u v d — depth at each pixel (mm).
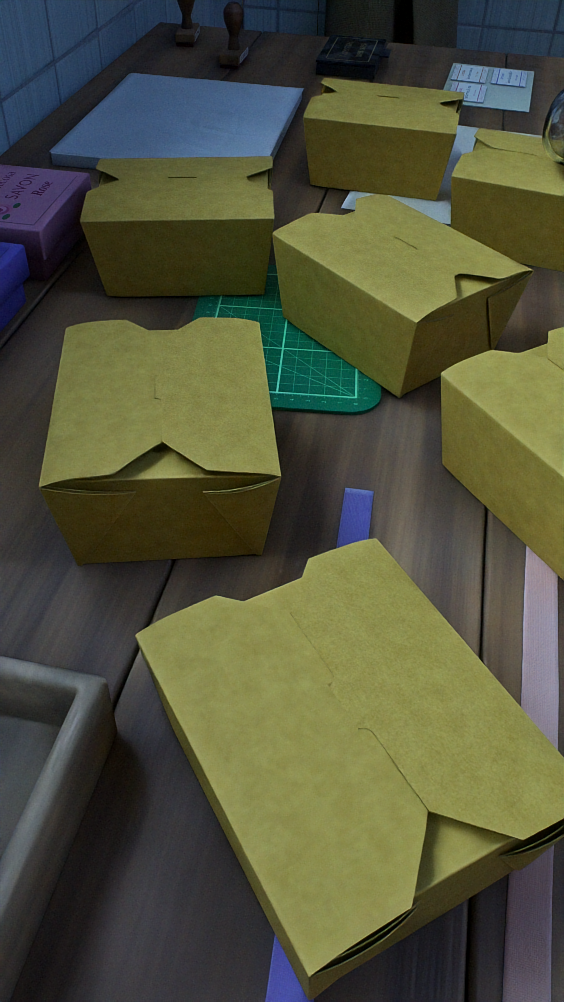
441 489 463
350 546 338
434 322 479
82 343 442
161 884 303
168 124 823
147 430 387
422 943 291
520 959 287
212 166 608
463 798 258
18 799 317
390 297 483
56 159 768
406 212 563
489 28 1534
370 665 294
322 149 724
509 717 283
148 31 1146
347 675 290
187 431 387
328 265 509
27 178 647
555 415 405
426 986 281
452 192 634
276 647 299
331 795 259
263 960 286
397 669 293
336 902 236
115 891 301
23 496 449
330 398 517
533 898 302
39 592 401
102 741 327
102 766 333
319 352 554
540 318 598
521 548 431
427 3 1402
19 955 275
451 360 535
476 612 400
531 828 252
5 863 268
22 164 773
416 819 252
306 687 287
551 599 406
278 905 238
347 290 504
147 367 424
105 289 597
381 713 280
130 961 284
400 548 429
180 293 600
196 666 294
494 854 259
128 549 409
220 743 273
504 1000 278
